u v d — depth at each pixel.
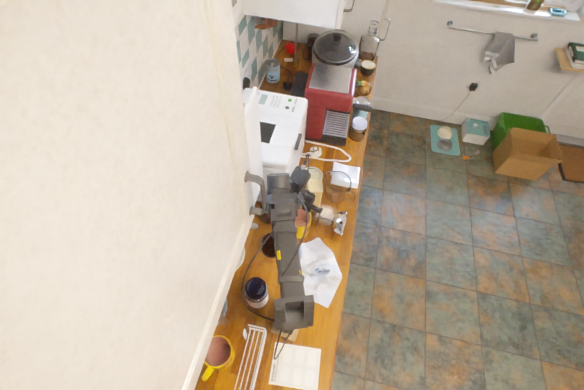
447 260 2.230
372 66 1.825
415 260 2.222
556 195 2.574
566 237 2.365
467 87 2.683
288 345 1.059
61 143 0.194
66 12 0.179
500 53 2.356
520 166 2.563
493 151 2.779
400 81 2.789
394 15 2.372
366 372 1.831
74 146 0.204
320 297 1.150
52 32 0.174
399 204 2.473
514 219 2.435
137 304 0.323
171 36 0.284
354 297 2.066
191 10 0.308
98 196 0.235
